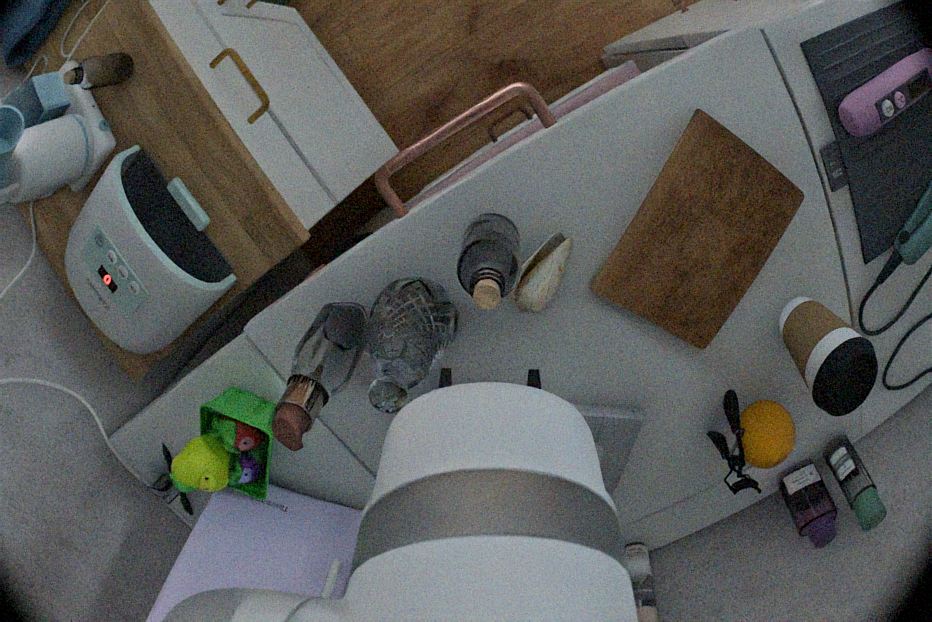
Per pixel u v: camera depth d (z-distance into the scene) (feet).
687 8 2.443
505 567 0.294
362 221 3.844
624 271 1.156
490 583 0.283
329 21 3.142
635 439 1.367
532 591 0.277
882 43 0.778
